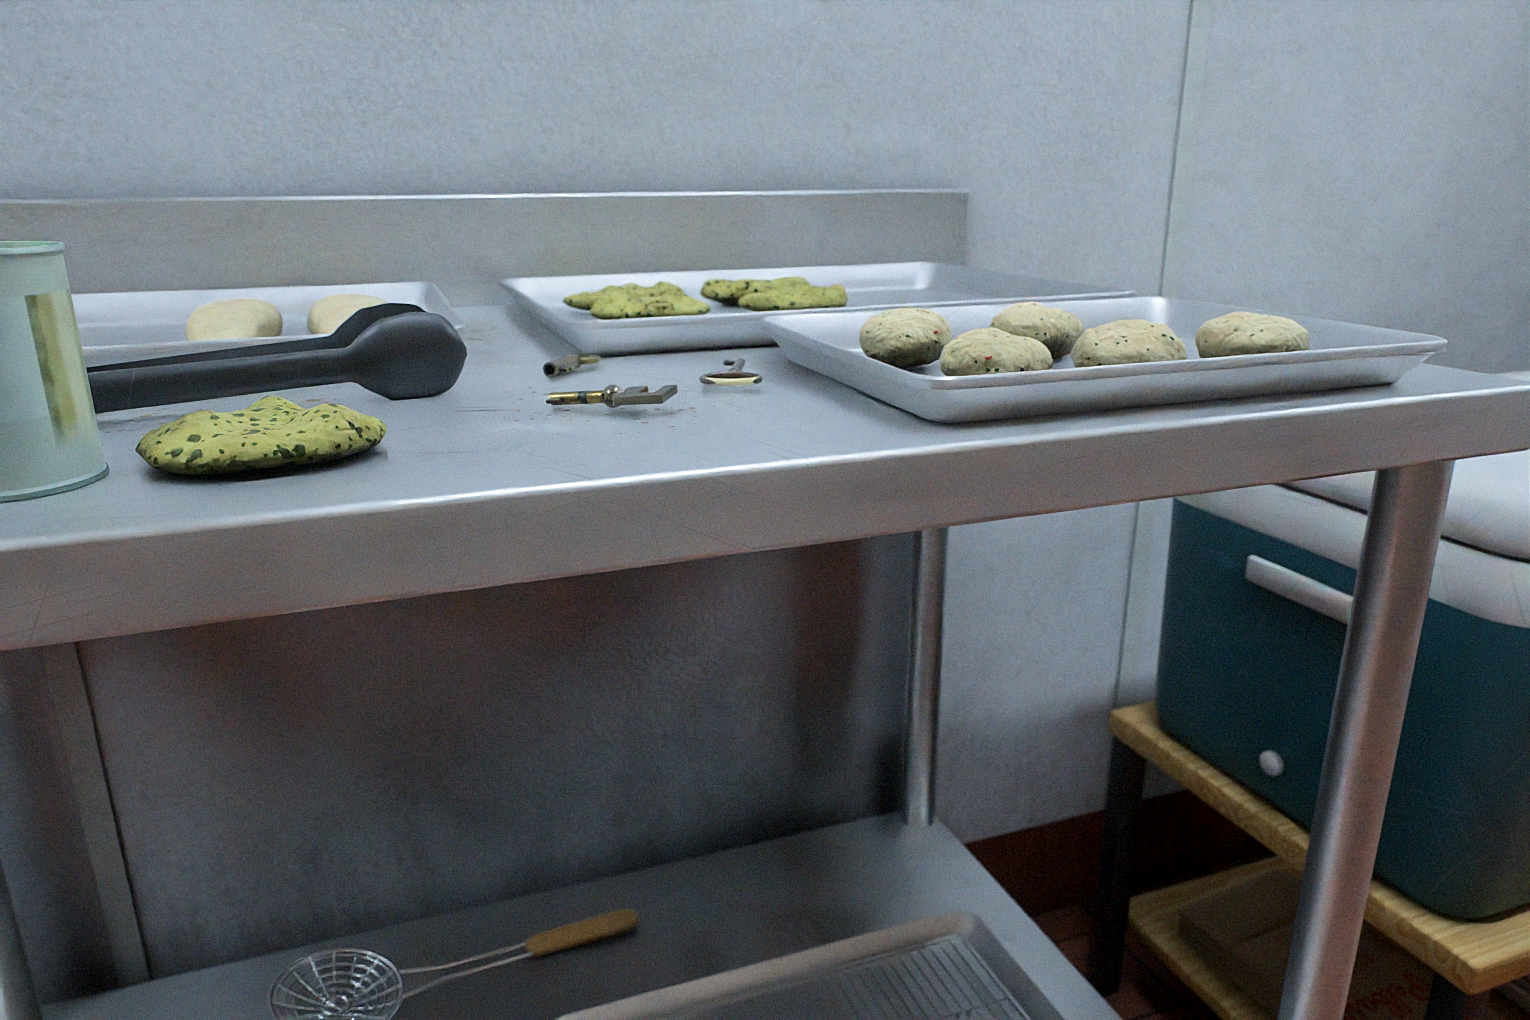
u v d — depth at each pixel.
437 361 0.562
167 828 1.038
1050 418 0.509
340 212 0.913
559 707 1.148
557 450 0.456
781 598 1.206
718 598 1.178
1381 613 0.637
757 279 0.984
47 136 0.848
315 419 0.427
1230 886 1.375
